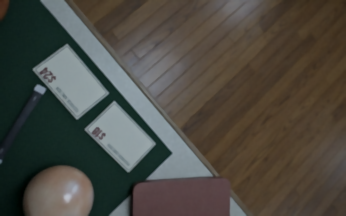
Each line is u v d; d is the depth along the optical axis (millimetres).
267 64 1517
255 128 1484
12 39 393
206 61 1418
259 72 1502
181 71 1379
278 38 1542
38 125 399
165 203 432
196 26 1409
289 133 1543
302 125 1569
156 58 1346
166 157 450
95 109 422
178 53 1377
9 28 393
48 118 403
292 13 1573
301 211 1549
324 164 1602
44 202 332
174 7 1379
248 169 1465
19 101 393
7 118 389
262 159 1490
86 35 424
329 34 1642
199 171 468
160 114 454
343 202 1632
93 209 417
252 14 1501
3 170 385
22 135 393
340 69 1656
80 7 1255
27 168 394
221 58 1442
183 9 1392
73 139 412
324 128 1610
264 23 1520
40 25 404
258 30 1508
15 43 394
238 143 1454
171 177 455
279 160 1520
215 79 1429
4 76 389
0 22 390
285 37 1555
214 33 1435
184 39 1389
